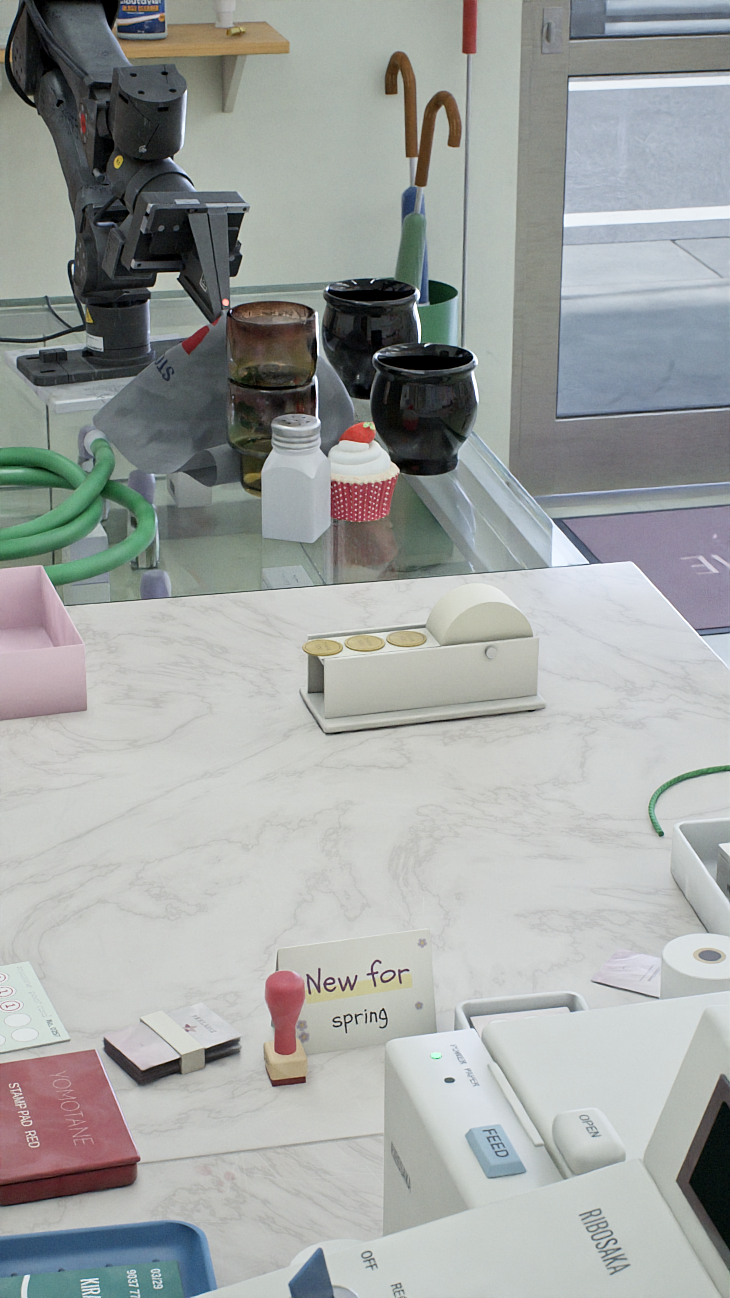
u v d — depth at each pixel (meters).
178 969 1.507
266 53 4.307
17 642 1.947
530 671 1.839
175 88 2.310
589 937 1.545
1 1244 1.240
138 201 2.290
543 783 1.736
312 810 1.697
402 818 1.687
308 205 4.626
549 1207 1.015
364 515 2.194
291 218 4.628
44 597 1.955
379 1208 1.292
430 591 2.052
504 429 4.872
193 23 4.461
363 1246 1.016
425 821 1.683
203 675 1.897
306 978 1.417
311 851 1.644
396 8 4.530
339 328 2.472
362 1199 1.299
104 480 2.201
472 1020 1.424
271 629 1.978
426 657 1.812
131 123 2.309
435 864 1.629
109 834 1.663
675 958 1.403
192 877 1.611
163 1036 1.414
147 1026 1.426
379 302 2.454
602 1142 1.106
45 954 1.522
